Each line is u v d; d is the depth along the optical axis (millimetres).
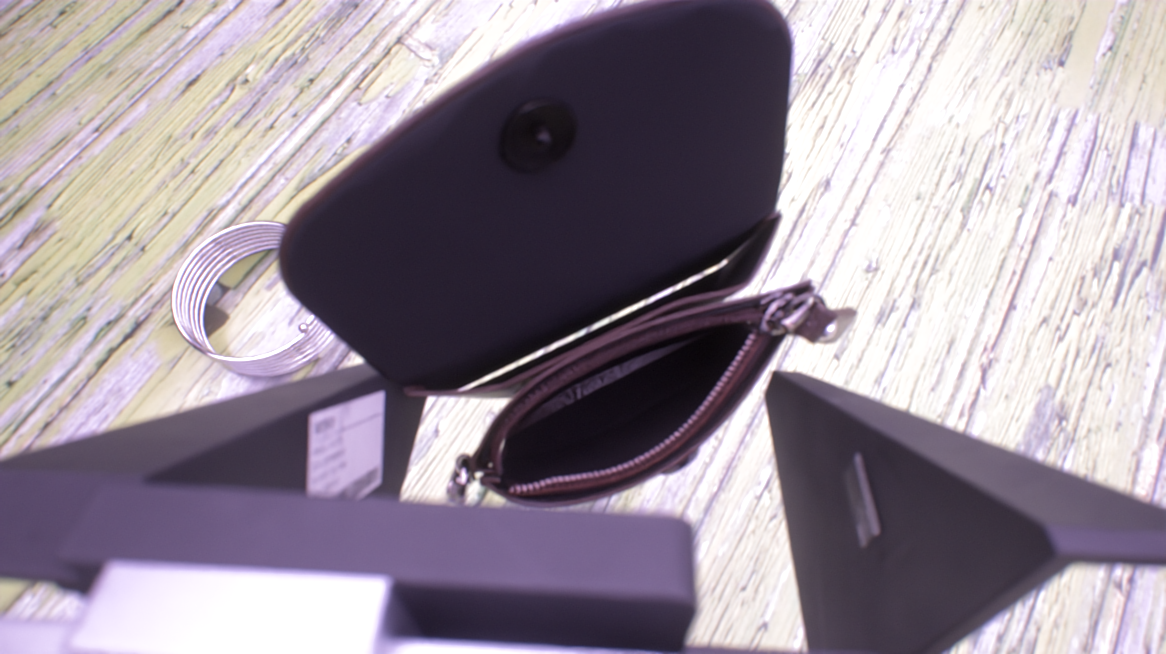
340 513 53
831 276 320
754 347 138
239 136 324
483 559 51
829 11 380
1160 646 272
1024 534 60
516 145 91
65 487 60
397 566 50
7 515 58
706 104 101
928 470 78
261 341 289
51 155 313
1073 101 370
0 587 249
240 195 313
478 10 362
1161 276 334
